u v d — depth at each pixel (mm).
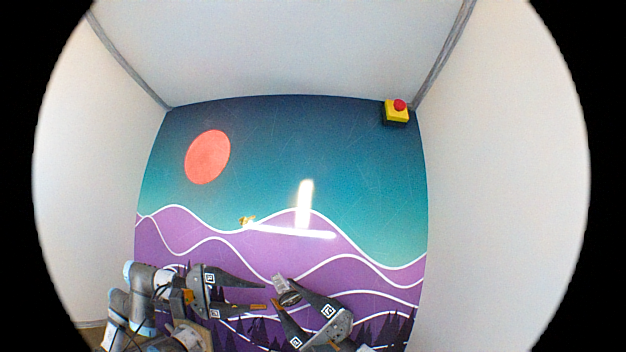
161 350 165
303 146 509
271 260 422
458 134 304
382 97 528
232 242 439
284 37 349
